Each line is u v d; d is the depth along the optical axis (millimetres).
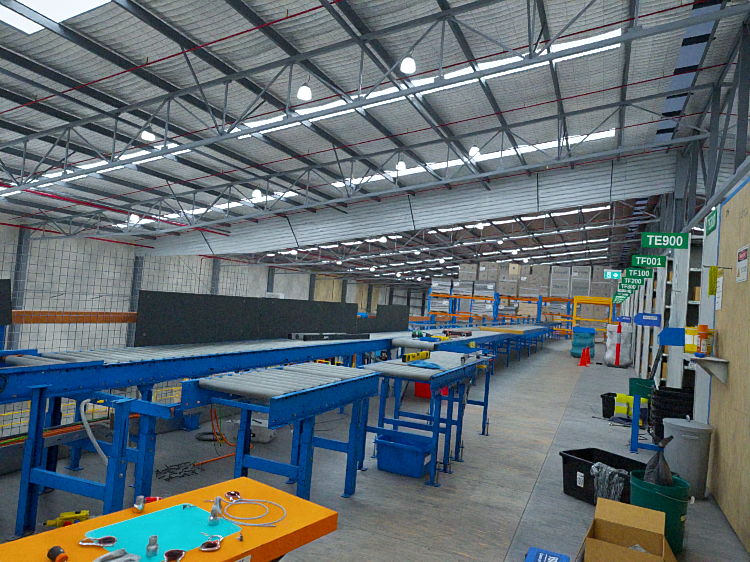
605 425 6224
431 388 3586
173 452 3911
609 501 2933
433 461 3663
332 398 2968
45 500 2904
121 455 2395
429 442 3693
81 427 2897
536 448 4899
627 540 2772
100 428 2974
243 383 2704
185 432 4466
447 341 7077
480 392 7913
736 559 2881
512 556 2698
